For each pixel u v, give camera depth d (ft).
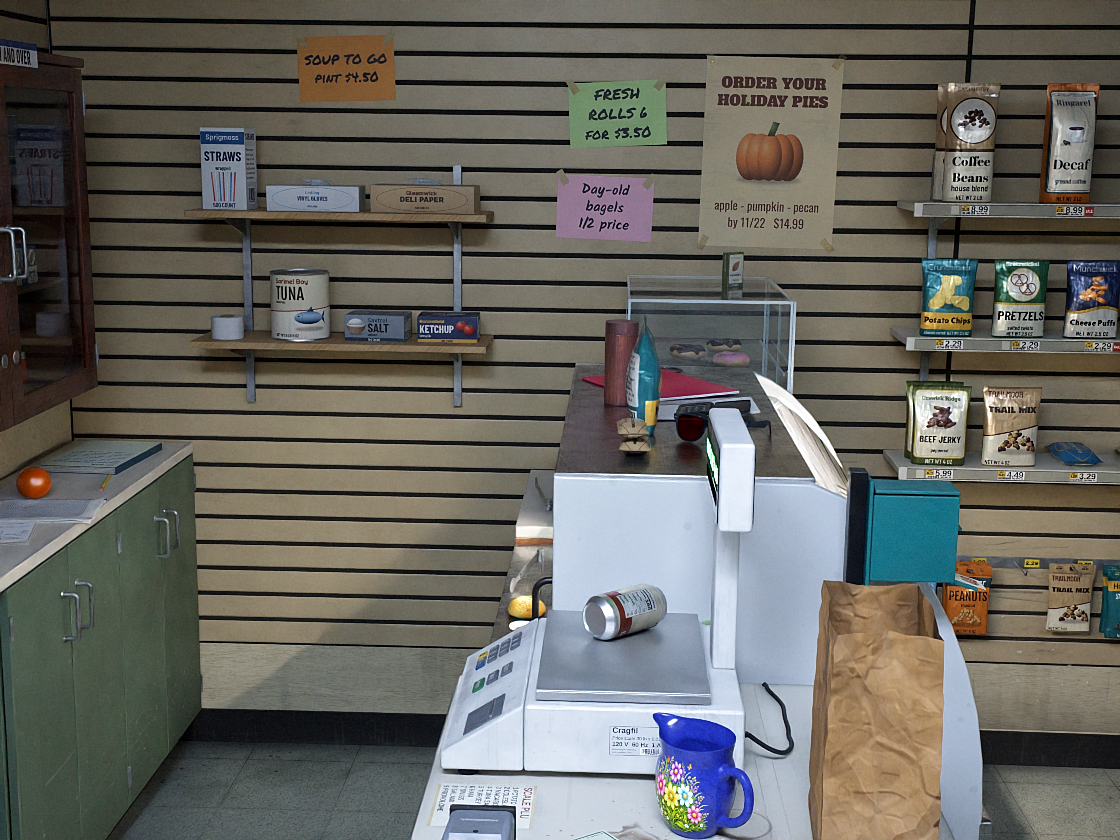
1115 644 13.527
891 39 12.600
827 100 12.715
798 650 7.524
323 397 13.411
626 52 12.715
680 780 5.720
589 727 6.260
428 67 12.812
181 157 13.053
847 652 5.287
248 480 13.590
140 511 12.040
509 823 4.738
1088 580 13.278
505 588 10.293
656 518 7.425
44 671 10.089
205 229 13.165
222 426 13.503
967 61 12.613
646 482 7.392
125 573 11.705
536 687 6.315
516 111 12.854
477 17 12.715
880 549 7.000
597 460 7.780
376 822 12.449
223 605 13.832
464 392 13.349
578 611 7.332
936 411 12.501
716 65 12.699
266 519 13.659
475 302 13.185
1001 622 13.533
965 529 13.382
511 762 6.306
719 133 12.806
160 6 12.814
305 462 13.533
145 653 12.252
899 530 6.979
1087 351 12.187
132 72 12.931
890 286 13.001
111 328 13.379
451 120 12.890
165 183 13.102
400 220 12.249
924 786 5.348
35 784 9.984
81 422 13.553
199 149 13.033
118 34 12.875
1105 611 13.303
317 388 13.402
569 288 13.125
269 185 12.403
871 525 6.981
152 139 13.035
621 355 9.301
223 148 12.429
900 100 12.695
